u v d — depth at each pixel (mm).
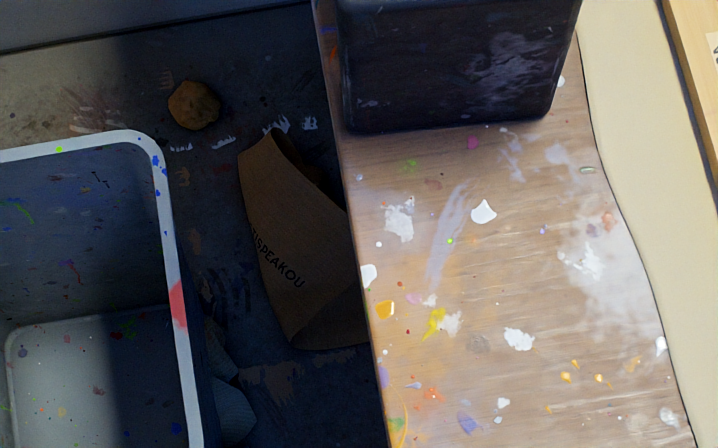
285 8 1786
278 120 1742
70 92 1757
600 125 797
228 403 1606
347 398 1638
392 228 783
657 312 766
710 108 781
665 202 783
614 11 818
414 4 638
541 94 761
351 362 1651
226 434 1613
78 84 1760
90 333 1659
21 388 1641
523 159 793
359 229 783
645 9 819
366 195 788
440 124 791
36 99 1755
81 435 1623
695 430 744
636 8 819
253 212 1675
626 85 804
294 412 1634
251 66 1764
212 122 1742
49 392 1639
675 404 751
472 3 641
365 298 773
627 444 745
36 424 1628
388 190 789
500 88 746
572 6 653
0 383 1613
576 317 766
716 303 766
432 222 783
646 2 820
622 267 774
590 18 817
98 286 1565
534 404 752
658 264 773
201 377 1384
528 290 771
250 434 1628
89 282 1547
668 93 803
